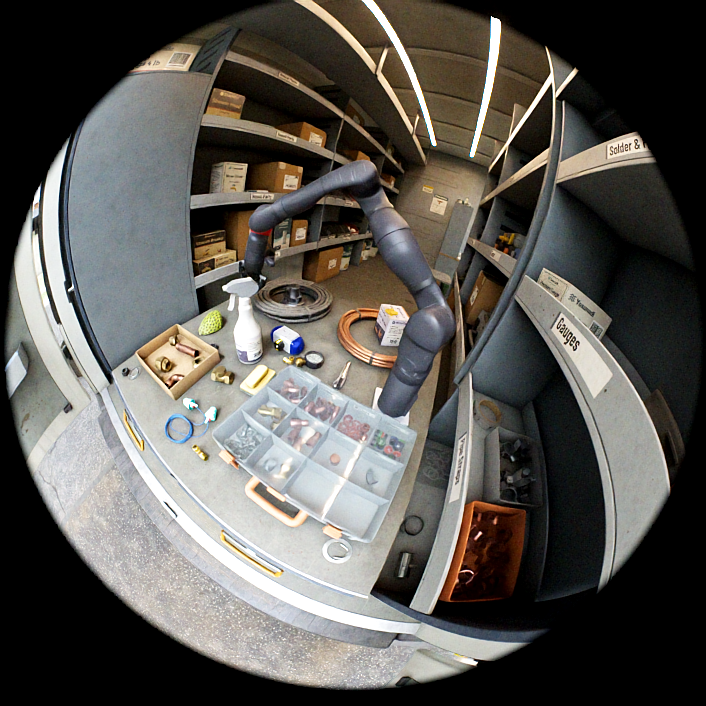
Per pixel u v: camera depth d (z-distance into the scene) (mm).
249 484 332
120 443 462
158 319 600
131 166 224
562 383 375
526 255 372
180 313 699
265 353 704
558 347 193
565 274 303
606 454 65
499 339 448
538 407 443
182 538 329
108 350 402
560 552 104
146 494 380
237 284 501
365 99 796
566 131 122
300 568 240
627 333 177
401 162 2383
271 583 286
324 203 1303
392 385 534
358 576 243
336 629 202
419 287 458
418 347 442
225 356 646
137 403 393
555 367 401
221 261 841
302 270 1707
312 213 1365
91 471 412
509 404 512
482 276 898
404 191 2653
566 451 263
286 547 273
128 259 391
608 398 87
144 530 410
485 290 834
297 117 906
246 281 511
